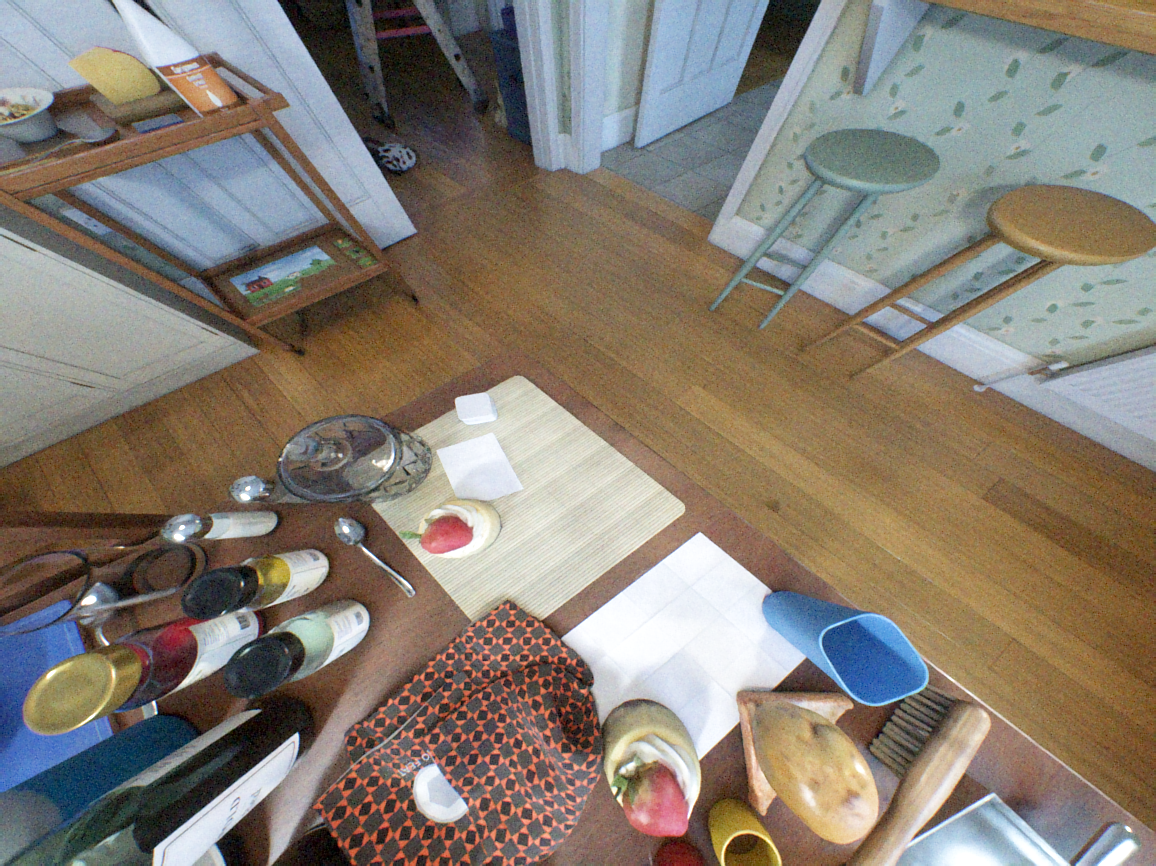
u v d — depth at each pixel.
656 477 0.373
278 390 1.268
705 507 0.359
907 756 0.257
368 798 0.261
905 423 1.177
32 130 0.681
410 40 2.519
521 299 1.440
